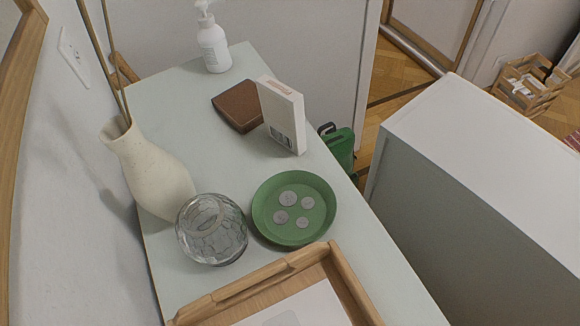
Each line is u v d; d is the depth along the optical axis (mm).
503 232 619
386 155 784
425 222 841
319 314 330
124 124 283
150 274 410
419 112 716
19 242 183
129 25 629
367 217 401
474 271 797
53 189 254
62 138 306
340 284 348
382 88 1889
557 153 648
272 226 393
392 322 333
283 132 430
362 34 1007
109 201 376
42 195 233
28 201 210
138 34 658
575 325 591
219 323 329
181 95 539
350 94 1246
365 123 1733
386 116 1760
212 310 316
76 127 353
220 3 701
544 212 570
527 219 563
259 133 481
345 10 893
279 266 307
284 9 800
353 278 320
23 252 184
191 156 462
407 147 674
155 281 363
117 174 444
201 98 532
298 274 356
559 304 599
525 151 651
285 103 369
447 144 663
